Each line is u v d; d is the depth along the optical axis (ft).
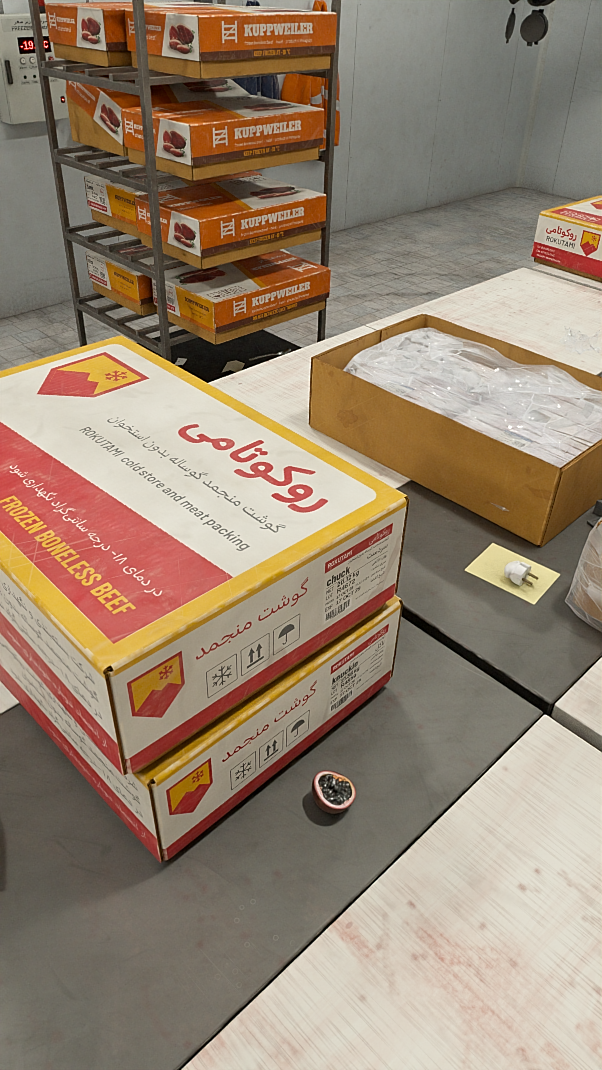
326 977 2.519
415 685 3.555
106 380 3.514
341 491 2.841
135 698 2.249
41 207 13.548
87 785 3.078
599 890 2.782
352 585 2.835
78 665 2.265
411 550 4.362
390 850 2.891
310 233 9.561
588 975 2.542
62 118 12.635
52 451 3.009
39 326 13.753
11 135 12.619
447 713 3.428
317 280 9.978
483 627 3.876
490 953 2.594
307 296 9.988
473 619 3.921
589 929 2.667
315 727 3.149
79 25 8.357
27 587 2.370
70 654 2.281
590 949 2.611
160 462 2.966
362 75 17.259
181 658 2.314
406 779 3.146
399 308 14.934
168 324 9.850
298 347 11.642
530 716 3.426
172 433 3.145
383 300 15.257
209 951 2.575
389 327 5.596
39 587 2.370
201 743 2.591
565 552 4.388
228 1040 2.360
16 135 12.675
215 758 2.679
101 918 2.652
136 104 8.789
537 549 4.403
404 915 2.693
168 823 2.652
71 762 3.163
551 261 8.447
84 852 2.847
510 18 5.136
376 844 2.910
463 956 2.584
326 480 2.898
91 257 10.315
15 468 2.904
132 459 2.977
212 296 9.108
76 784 3.080
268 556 2.524
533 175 23.079
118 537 2.582
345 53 16.638
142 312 9.982
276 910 2.695
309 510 2.739
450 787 3.120
